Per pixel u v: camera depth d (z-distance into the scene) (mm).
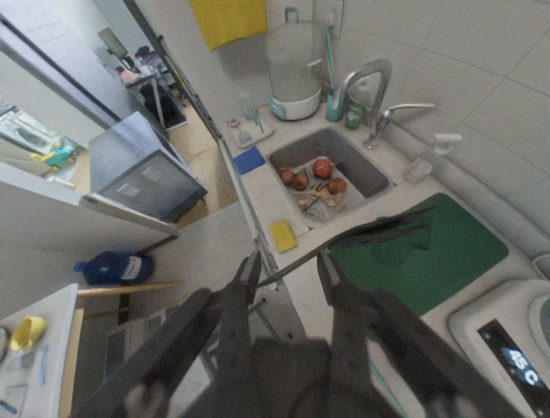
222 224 1442
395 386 252
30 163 2442
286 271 112
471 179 346
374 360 274
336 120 606
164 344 54
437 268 321
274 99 620
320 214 593
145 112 2001
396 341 66
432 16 283
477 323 236
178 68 1195
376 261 351
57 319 540
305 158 701
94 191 899
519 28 196
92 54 1433
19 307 710
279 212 463
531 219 280
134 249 1328
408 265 335
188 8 430
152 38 1024
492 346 218
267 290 1107
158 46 1070
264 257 485
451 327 264
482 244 324
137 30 2826
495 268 302
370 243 161
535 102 218
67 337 519
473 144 323
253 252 120
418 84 369
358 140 546
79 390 765
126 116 1567
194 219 1528
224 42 475
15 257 772
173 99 2303
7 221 662
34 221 728
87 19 1901
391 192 429
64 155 2533
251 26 469
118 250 1239
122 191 997
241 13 435
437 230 357
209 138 2168
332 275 90
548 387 180
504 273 294
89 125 1256
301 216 442
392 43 376
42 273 851
